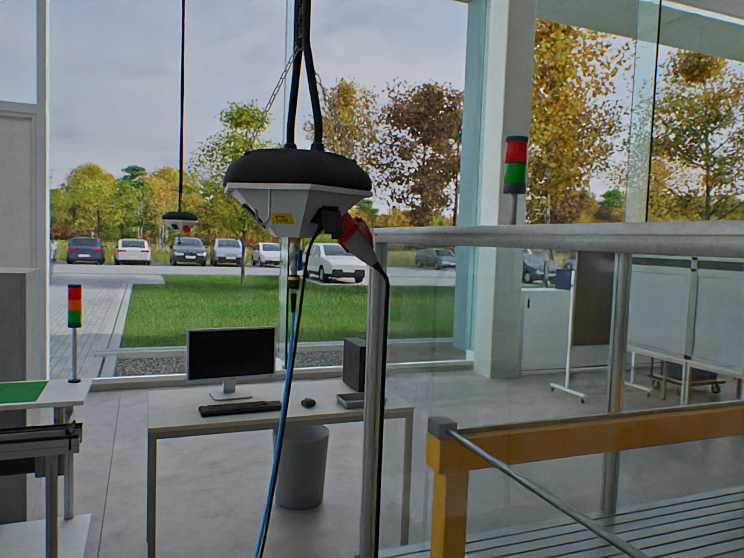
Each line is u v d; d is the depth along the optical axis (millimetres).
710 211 24678
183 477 4359
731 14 9889
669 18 10573
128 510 3811
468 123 10144
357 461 4799
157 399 3231
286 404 1316
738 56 12473
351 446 5142
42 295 6347
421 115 45067
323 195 1195
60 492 4037
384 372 1398
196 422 2860
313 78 1274
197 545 3413
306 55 1273
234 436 5290
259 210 1228
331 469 4612
